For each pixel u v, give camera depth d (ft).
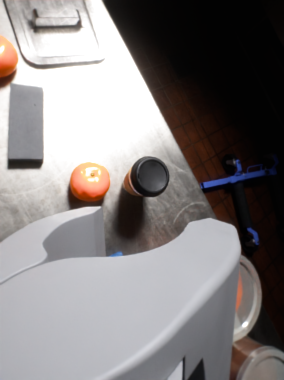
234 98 6.011
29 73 1.296
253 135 6.050
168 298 0.187
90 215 0.415
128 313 0.173
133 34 5.143
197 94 5.558
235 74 6.174
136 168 1.070
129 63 1.554
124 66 1.536
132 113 1.500
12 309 0.178
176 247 0.268
